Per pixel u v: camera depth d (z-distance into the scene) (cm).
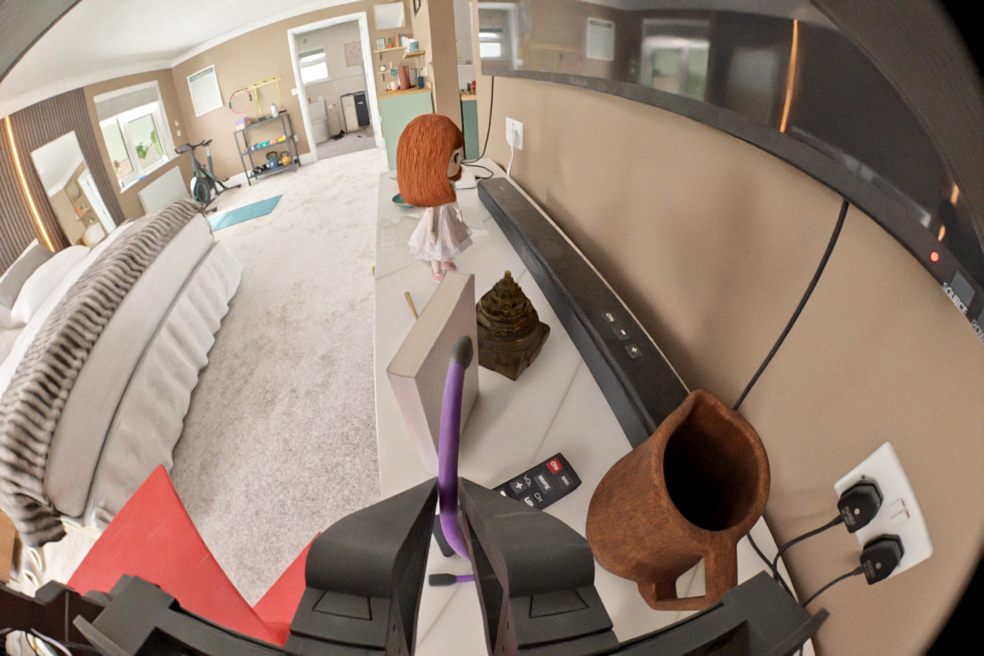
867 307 13.9
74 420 52.1
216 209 338.2
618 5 23.3
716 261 34.5
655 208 44.6
